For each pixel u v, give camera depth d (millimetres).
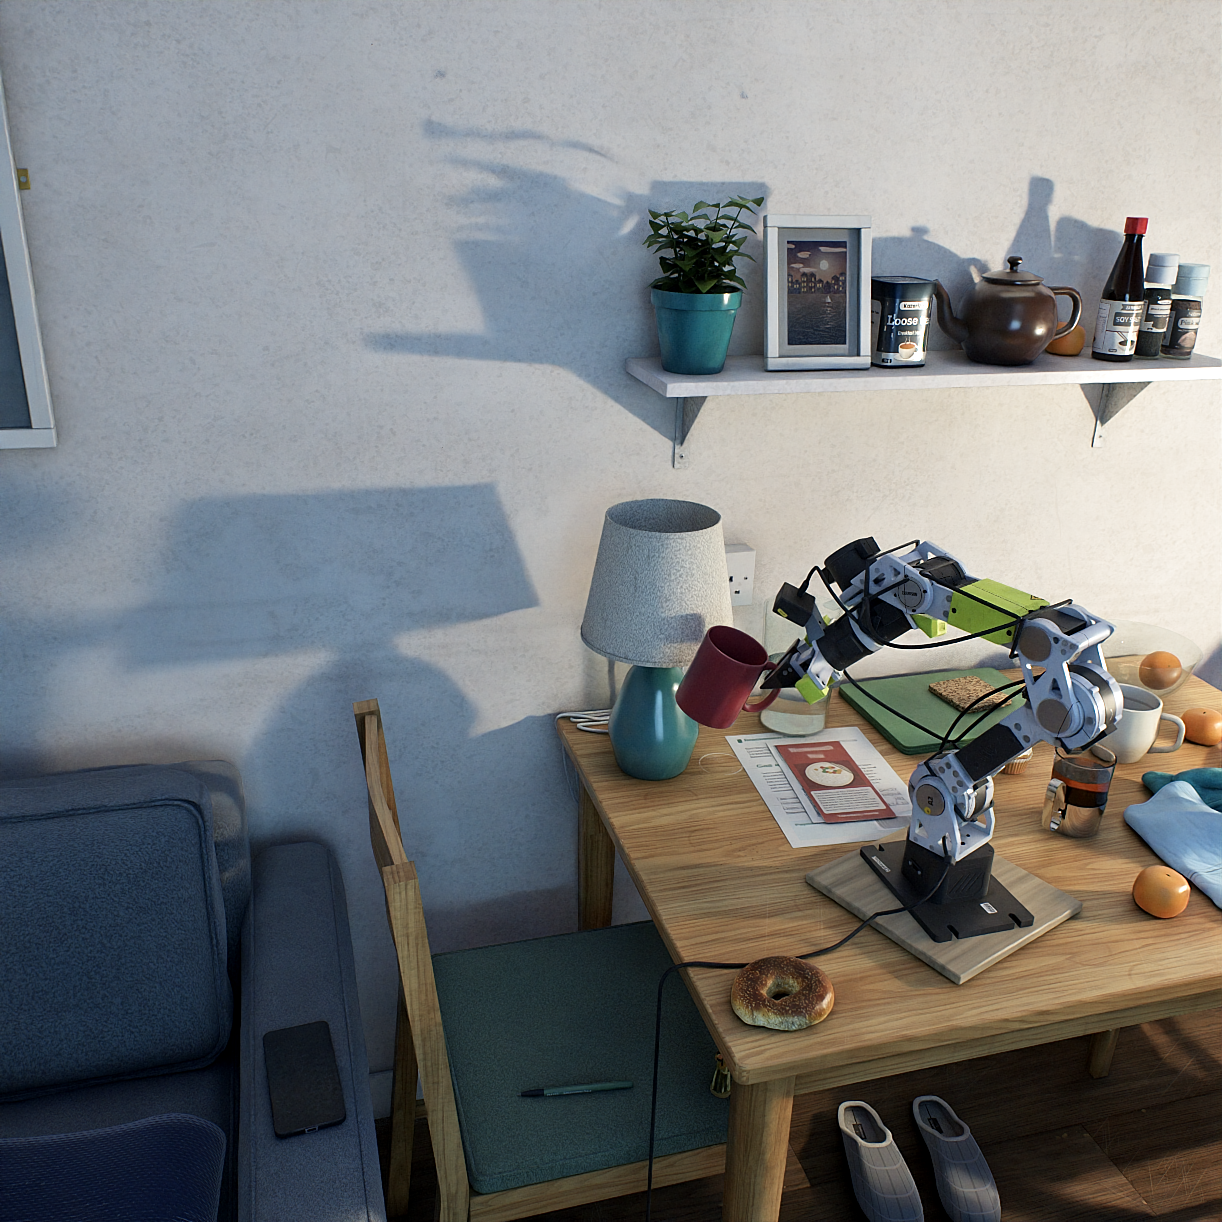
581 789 1792
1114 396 1854
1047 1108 2055
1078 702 1160
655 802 1565
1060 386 1842
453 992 1608
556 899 1939
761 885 1397
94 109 1342
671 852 1457
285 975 1434
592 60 1472
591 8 1449
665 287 1508
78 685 1584
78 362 1436
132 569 1547
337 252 1472
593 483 1683
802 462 1765
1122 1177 1922
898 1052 1174
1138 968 1275
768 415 1721
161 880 1401
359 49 1395
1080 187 1725
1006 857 1467
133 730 1629
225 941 1475
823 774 1639
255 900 1587
